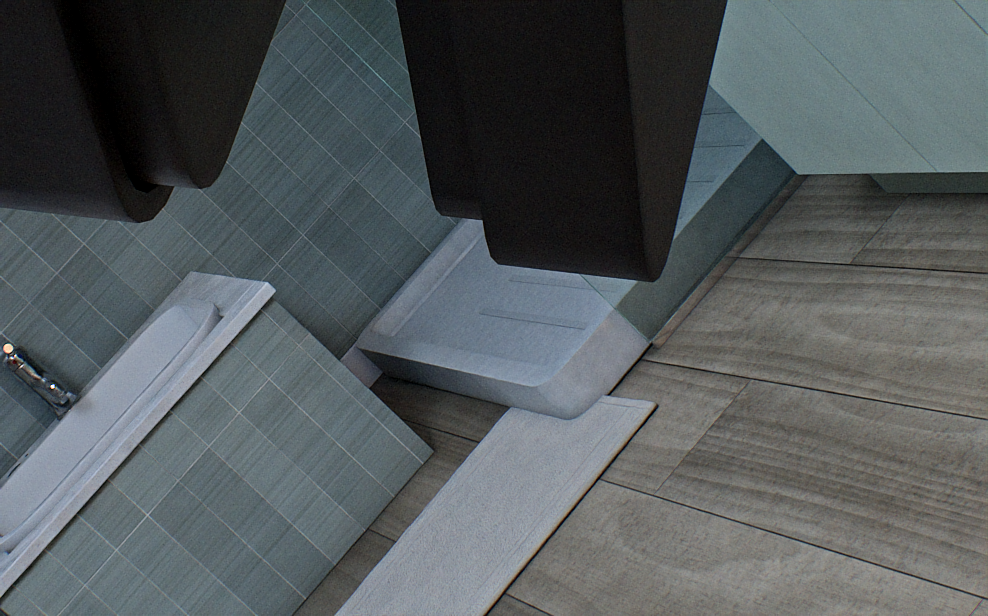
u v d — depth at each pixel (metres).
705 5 0.085
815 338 3.019
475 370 3.665
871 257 3.074
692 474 2.996
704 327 3.323
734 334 3.225
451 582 3.312
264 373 3.725
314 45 4.300
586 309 3.615
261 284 3.734
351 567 3.691
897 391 2.745
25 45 0.078
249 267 4.266
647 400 3.284
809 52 2.806
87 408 4.045
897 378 2.769
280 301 4.280
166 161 0.083
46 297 4.174
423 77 0.077
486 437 3.634
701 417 3.104
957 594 2.339
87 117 0.080
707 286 3.410
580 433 3.357
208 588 3.700
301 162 4.292
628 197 0.077
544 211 0.078
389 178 4.333
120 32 0.079
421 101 0.078
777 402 2.964
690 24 0.083
